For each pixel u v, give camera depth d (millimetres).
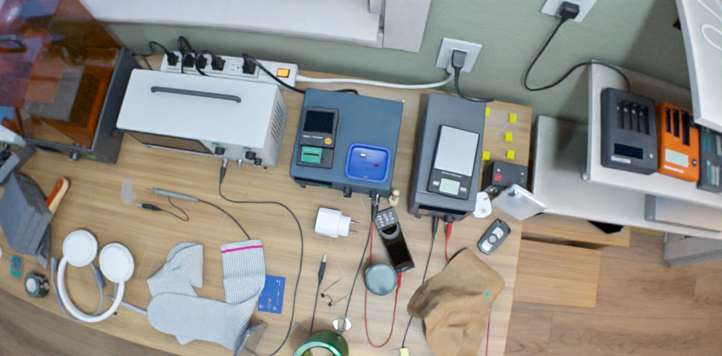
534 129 1247
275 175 1040
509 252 1008
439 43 903
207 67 1053
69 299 981
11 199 928
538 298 1504
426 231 1017
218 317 973
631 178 784
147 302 984
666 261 1732
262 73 1050
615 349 1673
